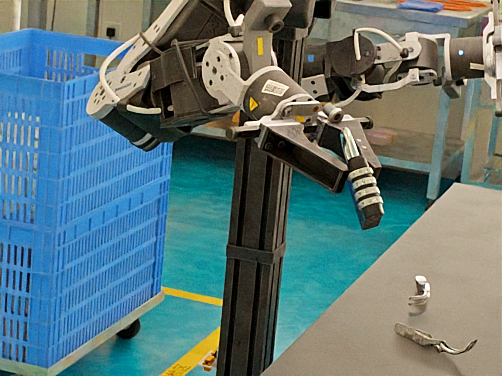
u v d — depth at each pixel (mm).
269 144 1240
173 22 1475
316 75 1838
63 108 2801
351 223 4815
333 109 1284
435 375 1495
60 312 2958
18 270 2919
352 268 4298
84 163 2955
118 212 3159
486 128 5579
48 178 2845
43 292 2909
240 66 1311
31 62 3493
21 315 2941
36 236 2887
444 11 4967
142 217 3312
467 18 4841
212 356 1773
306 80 1840
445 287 1805
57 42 3453
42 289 2908
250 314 1718
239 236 1709
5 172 2880
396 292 1765
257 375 1734
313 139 1306
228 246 1705
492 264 1929
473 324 1671
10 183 2882
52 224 2862
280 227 1711
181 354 3453
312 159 1233
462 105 5594
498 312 1725
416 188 5413
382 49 1812
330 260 4359
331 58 1830
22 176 2868
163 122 1420
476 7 5208
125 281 3282
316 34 5092
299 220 4789
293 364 1487
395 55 1802
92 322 3137
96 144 2991
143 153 3251
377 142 5301
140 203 3287
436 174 5041
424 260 1916
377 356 1534
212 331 3634
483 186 5481
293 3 1568
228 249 1706
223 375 1748
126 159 3161
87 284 3074
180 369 3354
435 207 2213
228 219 4715
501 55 1792
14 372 2966
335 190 1217
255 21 1296
